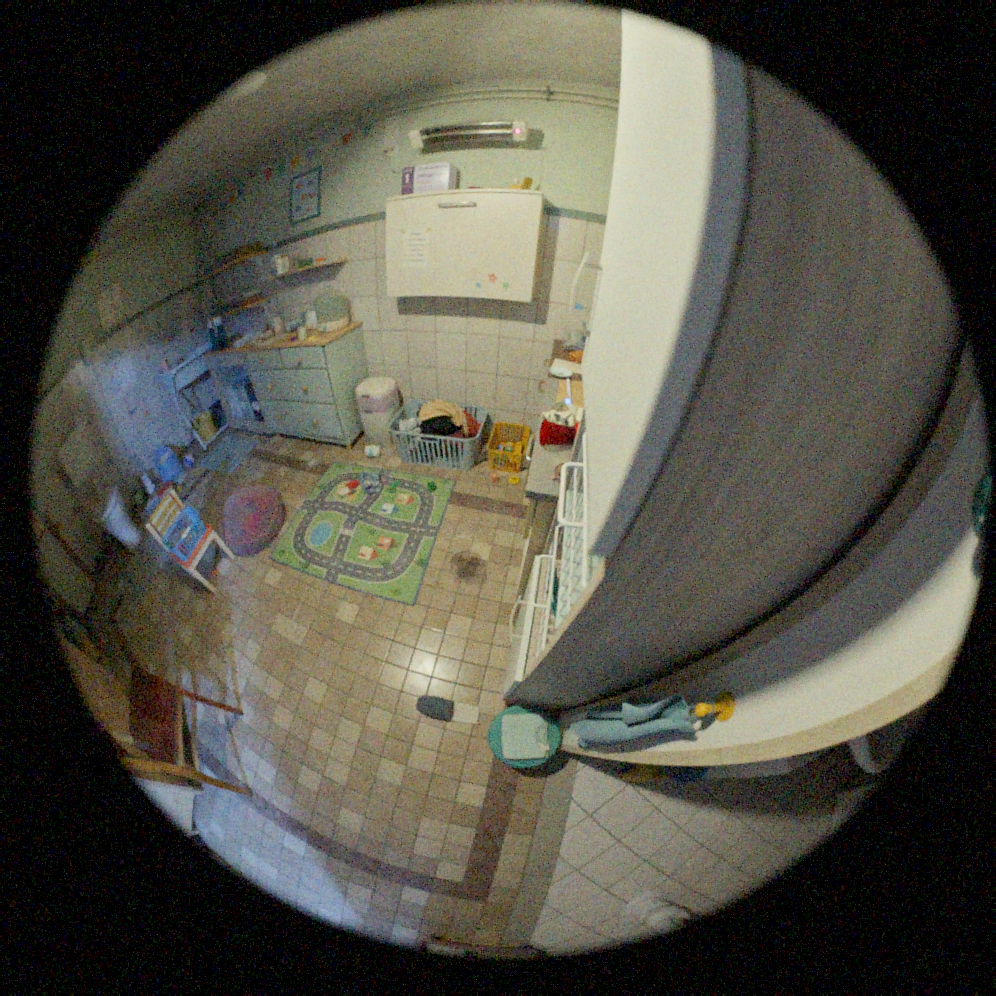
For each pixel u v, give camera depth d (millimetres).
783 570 172
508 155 909
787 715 123
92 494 634
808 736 84
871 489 101
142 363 1048
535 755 659
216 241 1111
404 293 1373
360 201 1111
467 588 1338
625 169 164
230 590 1071
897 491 91
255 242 1213
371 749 735
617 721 364
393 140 823
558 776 729
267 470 1757
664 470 135
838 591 127
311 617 1103
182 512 922
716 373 98
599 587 216
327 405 1687
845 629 105
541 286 1422
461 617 1229
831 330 64
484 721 898
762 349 84
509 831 537
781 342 79
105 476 801
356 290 1538
